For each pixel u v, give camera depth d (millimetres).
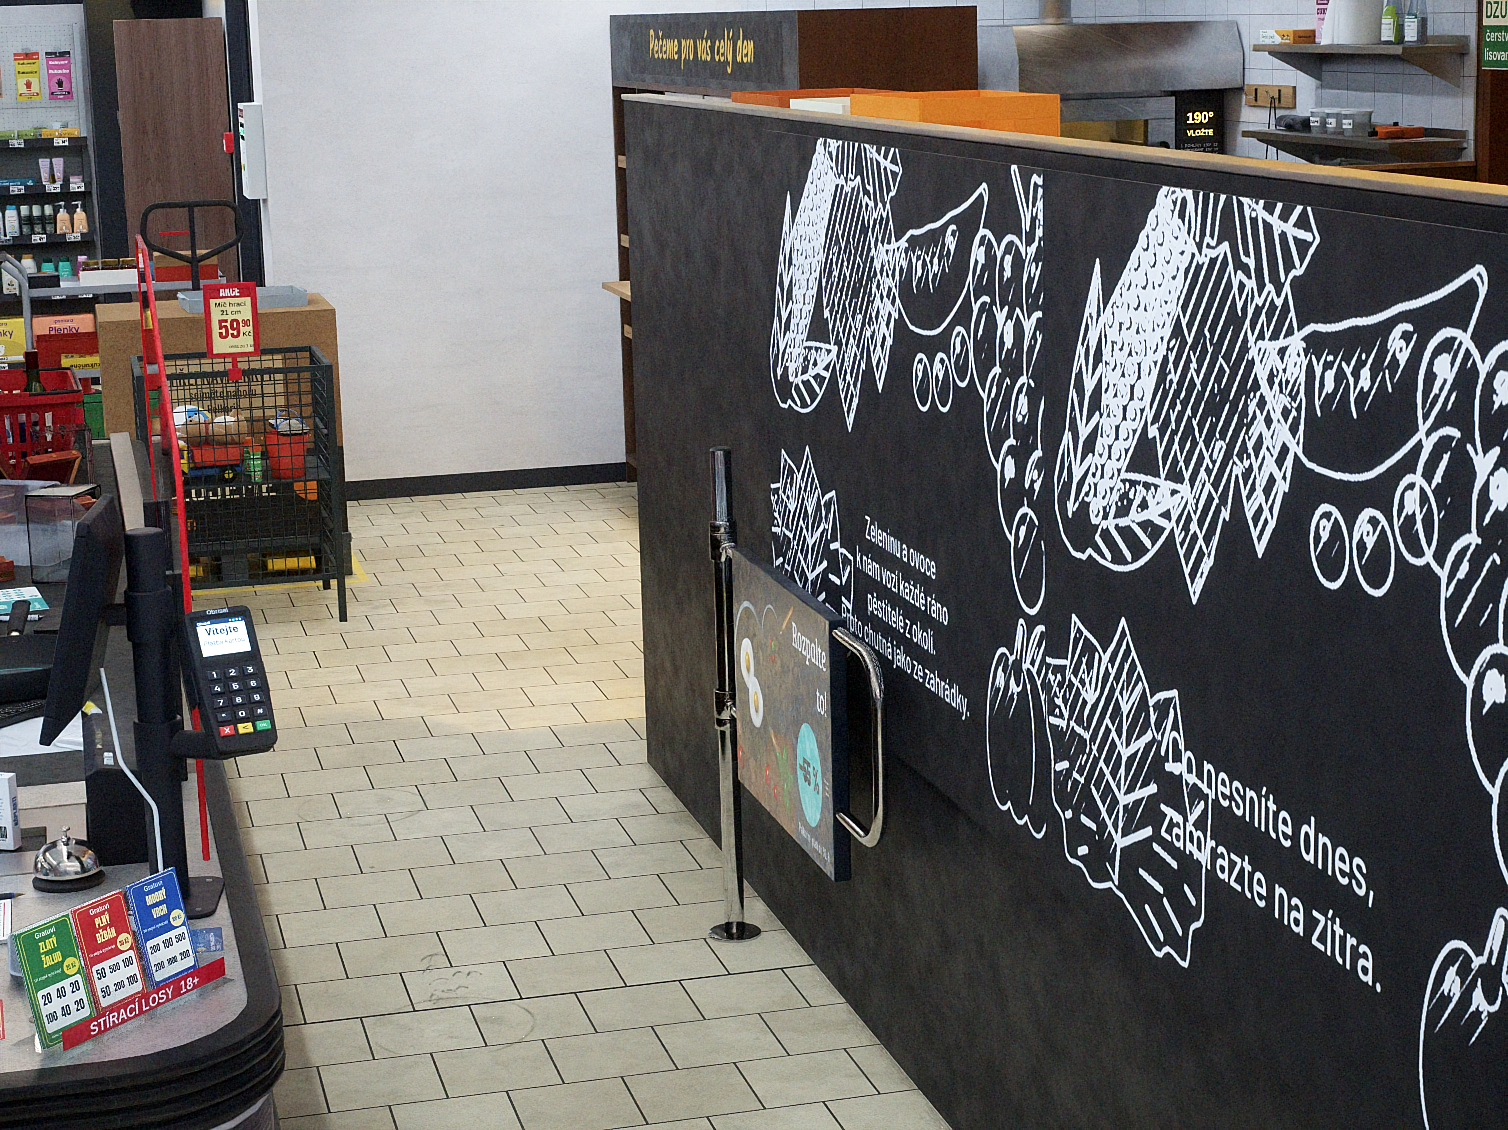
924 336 4209
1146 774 3455
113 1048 2780
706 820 6159
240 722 3133
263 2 10127
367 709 7368
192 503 8259
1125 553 3467
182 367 8881
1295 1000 3068
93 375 10258
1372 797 2844
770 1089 4700
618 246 10618
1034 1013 4055
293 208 10301
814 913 5278
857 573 4676
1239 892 3198
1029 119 4642
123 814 3386
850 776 4950
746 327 5447
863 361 4542
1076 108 10106
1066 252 3588
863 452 4584
